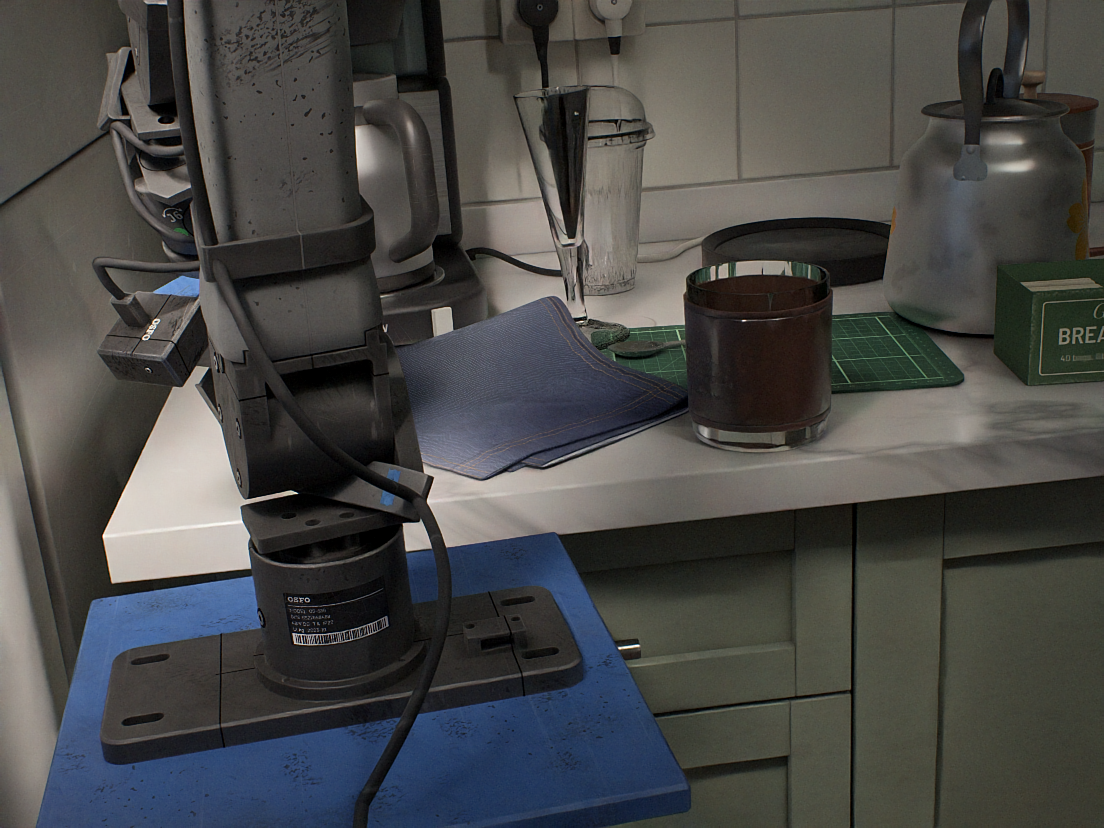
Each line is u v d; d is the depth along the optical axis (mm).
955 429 808
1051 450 793
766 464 777
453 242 1199
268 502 549
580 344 928
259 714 523
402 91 1148
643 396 869
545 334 925
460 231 1198
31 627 733
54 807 491
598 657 566
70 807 491
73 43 956
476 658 552
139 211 671
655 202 1320
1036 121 932
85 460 873
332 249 486
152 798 493
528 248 1321
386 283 1054
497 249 1318
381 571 527
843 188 1337
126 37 1147
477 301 1057
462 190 1312
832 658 860
